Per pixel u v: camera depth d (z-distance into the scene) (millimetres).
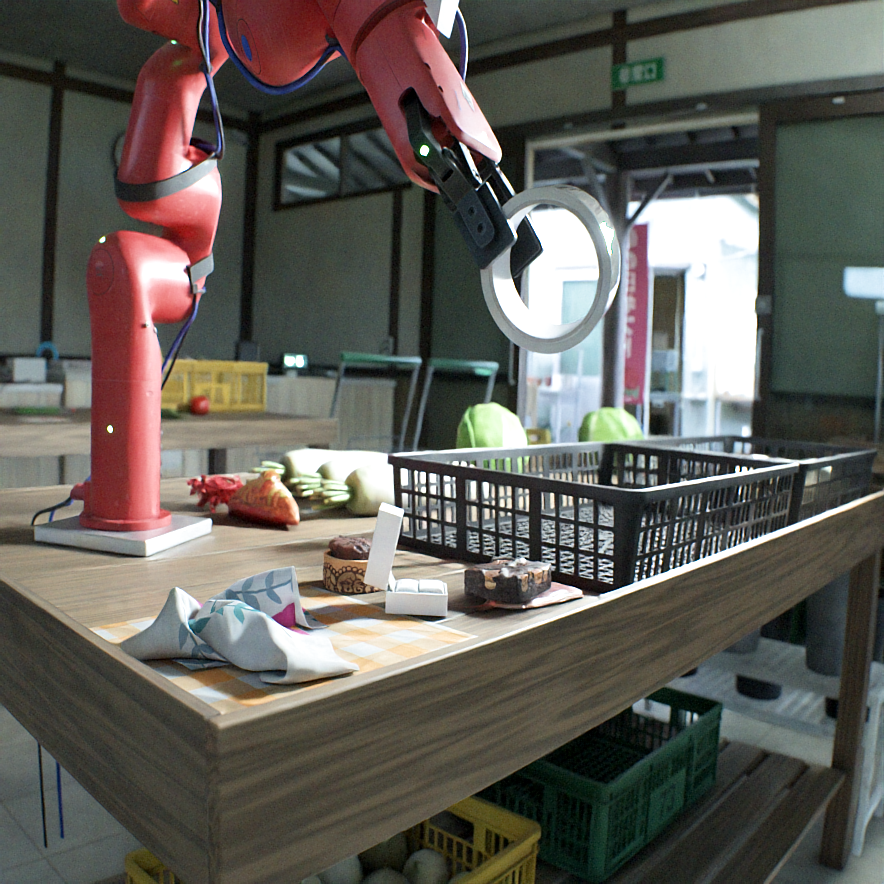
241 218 7034
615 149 8112
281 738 488
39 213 5674
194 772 473
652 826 1522
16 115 5469
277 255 6903
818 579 1320
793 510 1376
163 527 1072
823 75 3889
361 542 908
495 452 1329
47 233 5731
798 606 3492
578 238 11062
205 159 1074
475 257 575
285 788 492
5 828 1801
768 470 1202
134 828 532
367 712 542
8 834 1778
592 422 2073
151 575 905
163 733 496
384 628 771
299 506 1418
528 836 1204
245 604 673
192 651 636
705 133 7380
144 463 1053
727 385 9944
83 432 2279
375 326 6115
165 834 502
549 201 560
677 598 890
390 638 742
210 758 459
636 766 1442
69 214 5854
